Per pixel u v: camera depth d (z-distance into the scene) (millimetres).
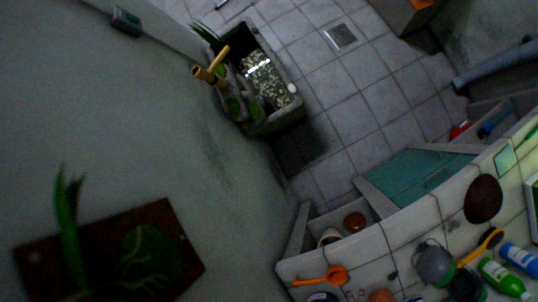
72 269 110
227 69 861
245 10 1362
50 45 174
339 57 1169
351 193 1183
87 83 253
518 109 446
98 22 307
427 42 948
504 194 296
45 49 164
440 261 236
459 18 612
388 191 687
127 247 197
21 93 122
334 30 1162
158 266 222
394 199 593
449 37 781
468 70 762
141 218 253
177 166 430
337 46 1165
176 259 261
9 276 60
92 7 280
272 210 820
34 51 144
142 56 463
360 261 459
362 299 452
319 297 457
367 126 1139
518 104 438
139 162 326
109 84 312
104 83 299
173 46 644
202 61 933
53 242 109
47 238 104
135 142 336
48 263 93
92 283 125
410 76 1021
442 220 379
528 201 250
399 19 873
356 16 1105
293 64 1267
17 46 116
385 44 1060
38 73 151
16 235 81
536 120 241
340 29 1148
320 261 495
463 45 699
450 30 737
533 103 356
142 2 561
